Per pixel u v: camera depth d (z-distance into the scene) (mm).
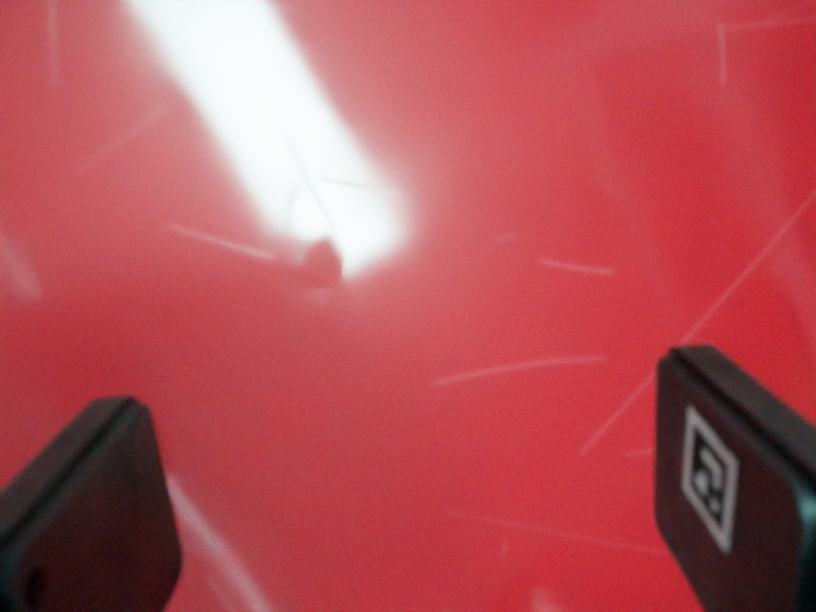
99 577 80
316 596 268
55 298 228
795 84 294
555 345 281
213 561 255
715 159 289
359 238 253
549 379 283
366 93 246
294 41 237
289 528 261
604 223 279
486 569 287
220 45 231
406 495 273
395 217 255
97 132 224
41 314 228
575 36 264
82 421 89
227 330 245
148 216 232
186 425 246
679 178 286
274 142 240
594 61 268
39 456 81
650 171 281
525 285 274
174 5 225
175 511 249
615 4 267
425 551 278
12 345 227
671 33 275
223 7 229
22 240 223
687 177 287
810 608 65
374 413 264
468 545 283
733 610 79
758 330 308
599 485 297
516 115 262
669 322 294
